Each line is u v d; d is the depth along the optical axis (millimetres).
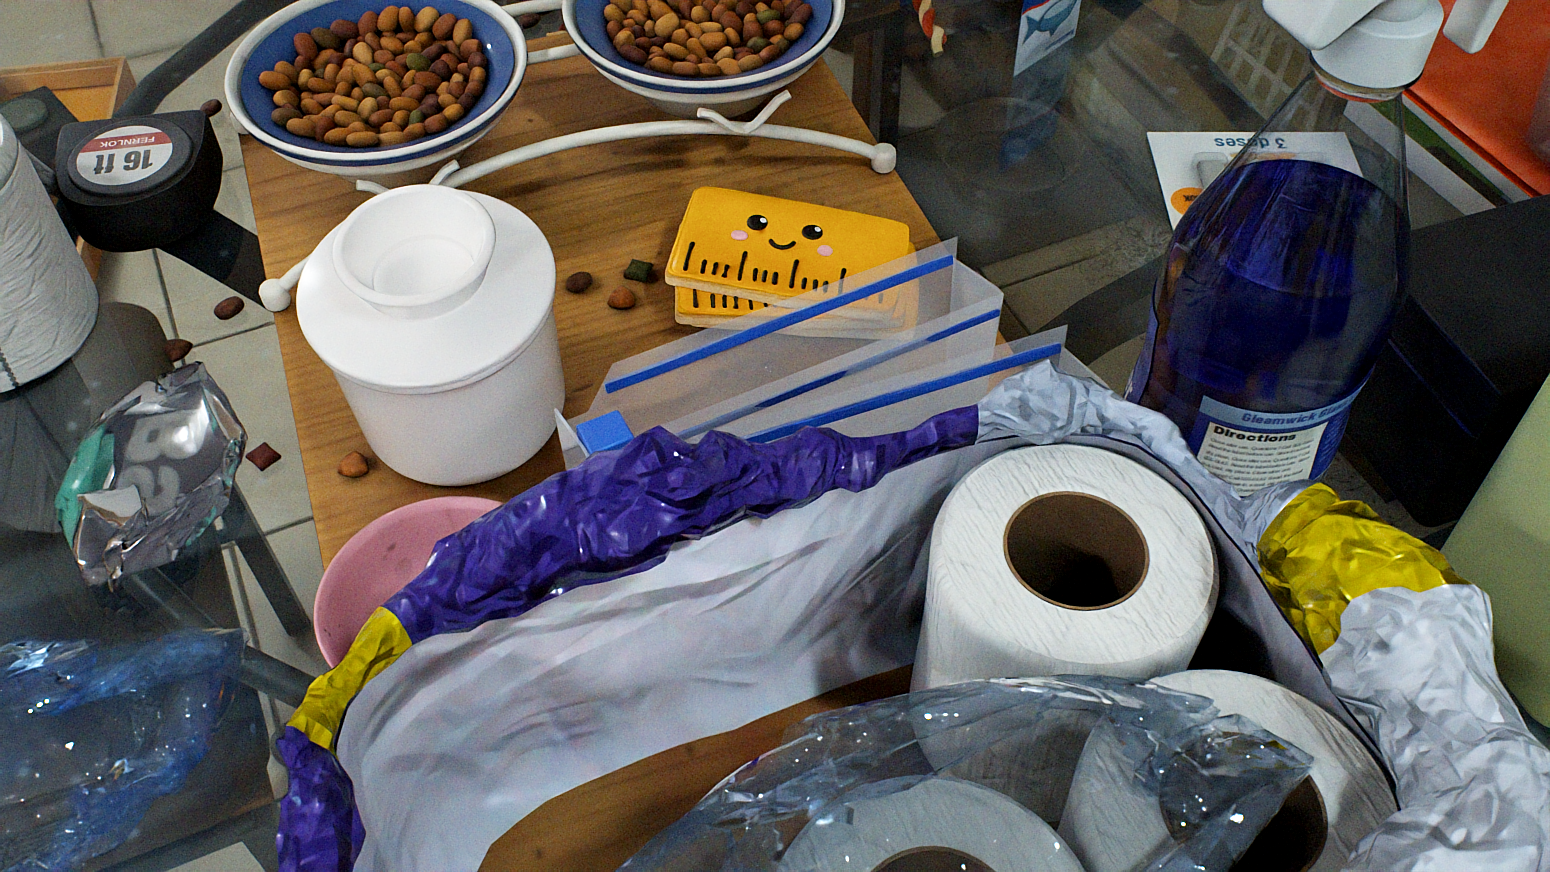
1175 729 398
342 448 598
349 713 404
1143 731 398
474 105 648
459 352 518
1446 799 339
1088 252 1792
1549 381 483
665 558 424
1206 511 447
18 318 616
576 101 749
